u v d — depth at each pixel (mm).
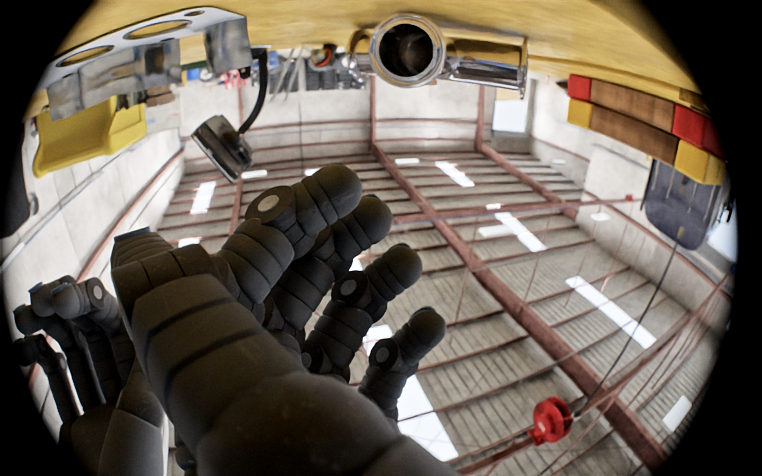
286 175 20489
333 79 19783
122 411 124
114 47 120
